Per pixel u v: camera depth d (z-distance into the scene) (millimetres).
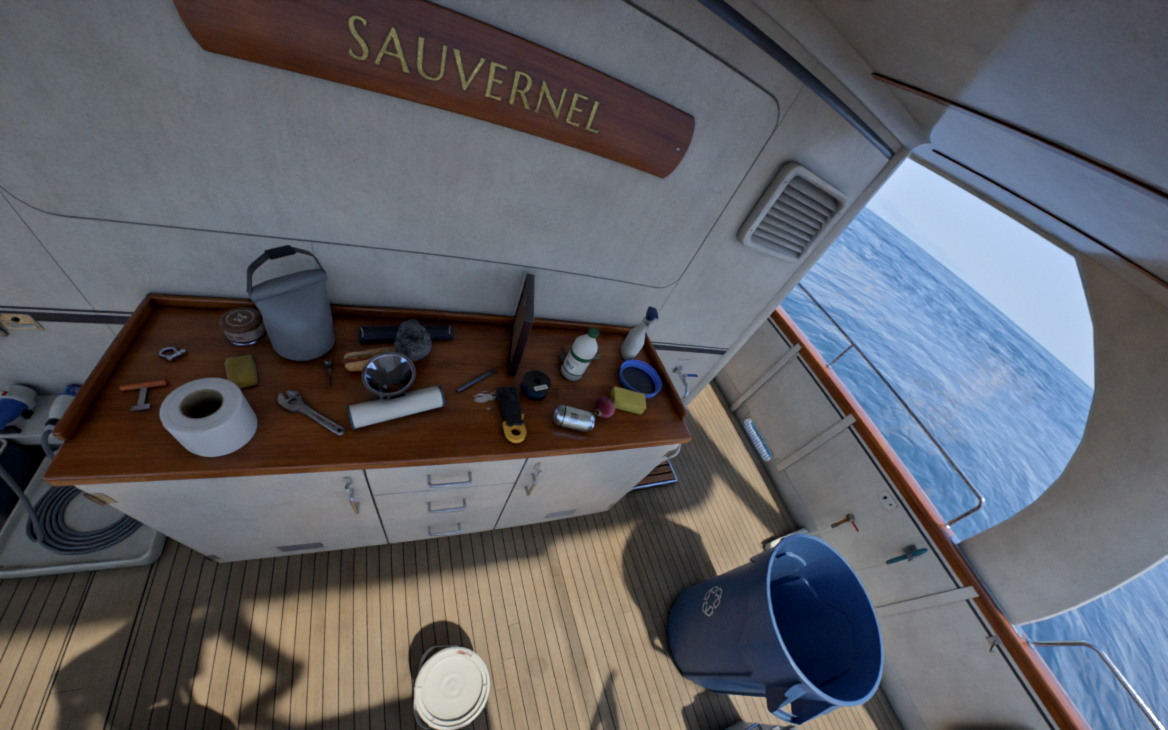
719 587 1473
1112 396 1004
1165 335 853
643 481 2167
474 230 994
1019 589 1365
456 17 589
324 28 538
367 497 980
